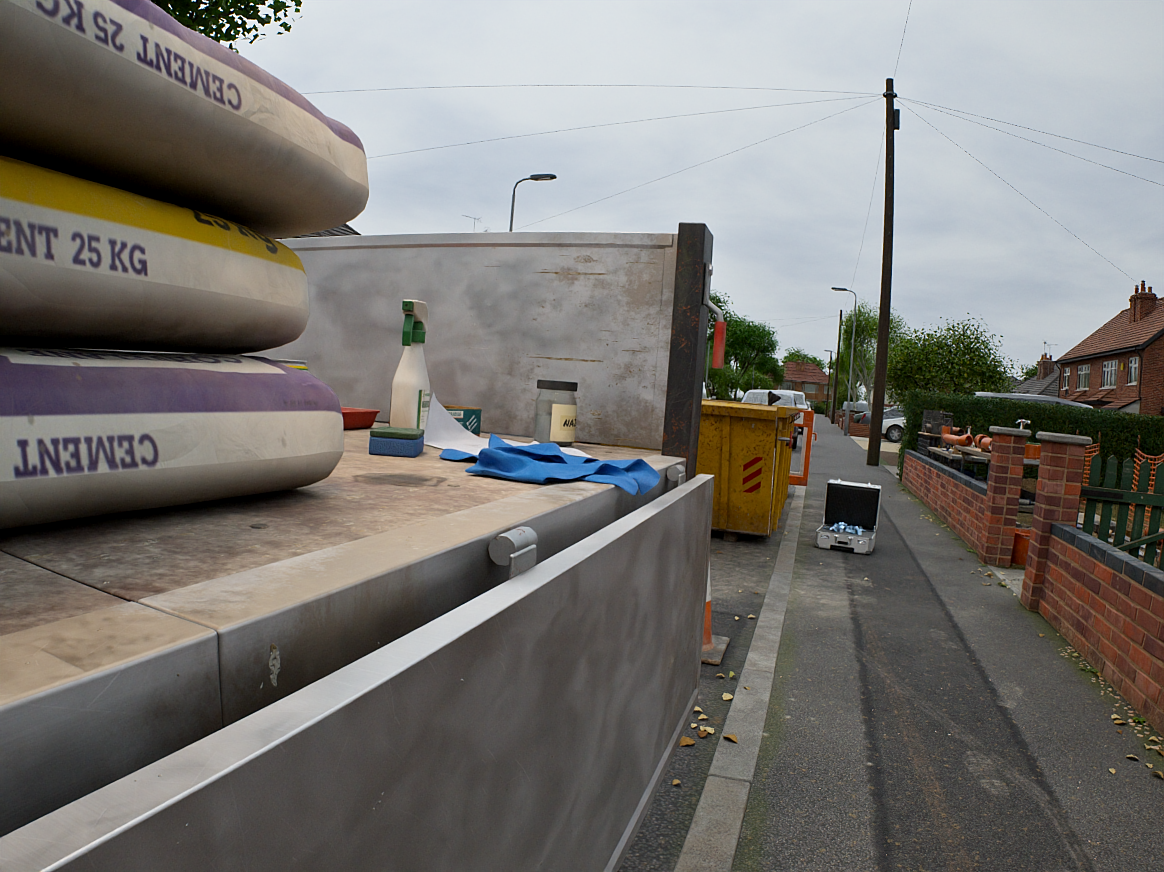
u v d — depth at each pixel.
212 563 0.373
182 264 0.452
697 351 1.277
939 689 2.627
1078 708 2.376
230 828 0.215
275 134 0.477
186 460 0.438
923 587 4.291
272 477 0.521
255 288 0.528
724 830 1.670
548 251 1.431
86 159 0.393
